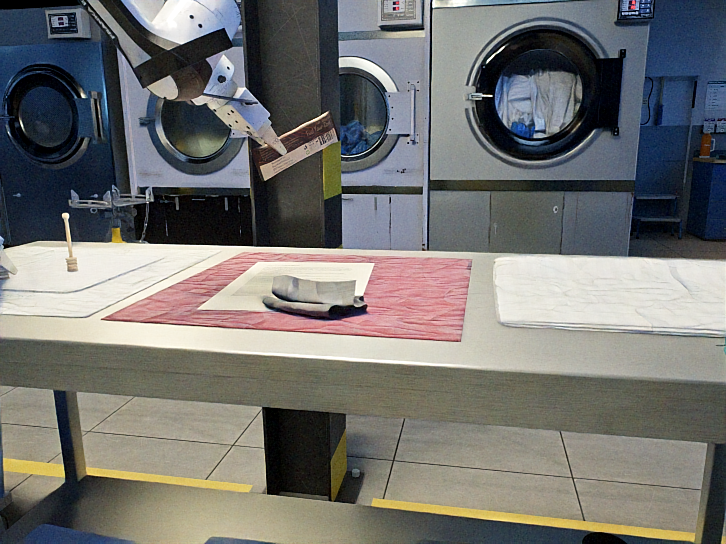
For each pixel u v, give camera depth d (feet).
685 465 6.539
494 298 2.958
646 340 2.345
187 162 15.846
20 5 17.082
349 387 2.319
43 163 16.884
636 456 6.733
